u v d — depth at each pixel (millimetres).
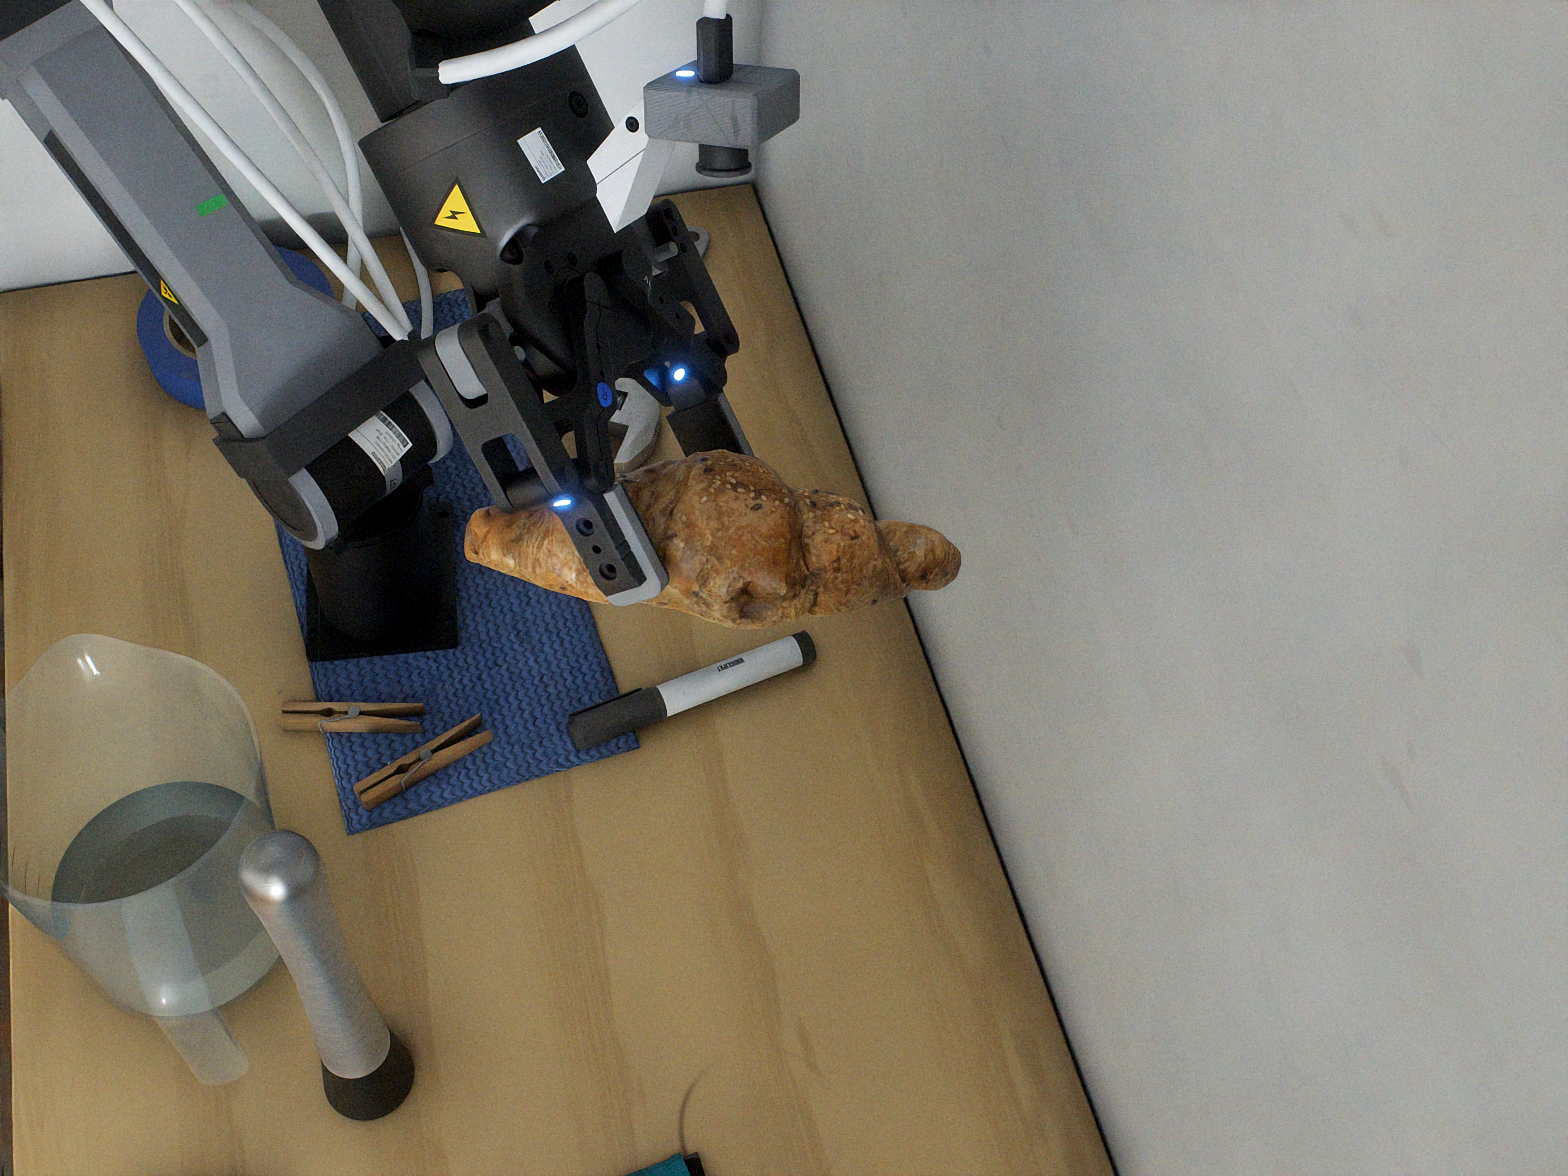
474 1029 798
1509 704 417
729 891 843
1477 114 386
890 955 828
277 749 876
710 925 833
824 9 892
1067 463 674
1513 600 407
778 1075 792
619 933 828
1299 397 488
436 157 518
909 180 805
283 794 862
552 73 524
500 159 517
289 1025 795
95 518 953
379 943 820
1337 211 450
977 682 849
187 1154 760
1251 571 537
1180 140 530
